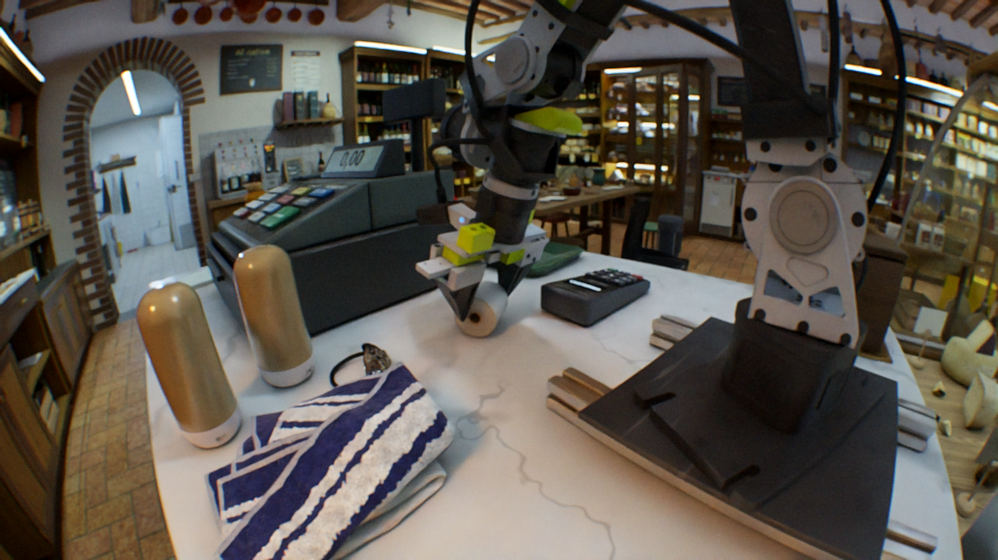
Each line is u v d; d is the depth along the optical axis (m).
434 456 0.224
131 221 4.900
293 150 3.455
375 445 0.205
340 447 0.201
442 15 4.510
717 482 0.174
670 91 4.514
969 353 0.305
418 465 0.210
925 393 0.338
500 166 0.357
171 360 0.193
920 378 0.374
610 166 5.670
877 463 0.152
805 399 0.181
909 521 0.121
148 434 1.146
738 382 0.233
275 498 0.171
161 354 0.188
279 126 3.189
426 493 0.216
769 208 0.189
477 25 5.017
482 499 0.219
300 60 3.218
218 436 0.224
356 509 0.173
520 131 0.335
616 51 5.256
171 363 0.193
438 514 0.205
